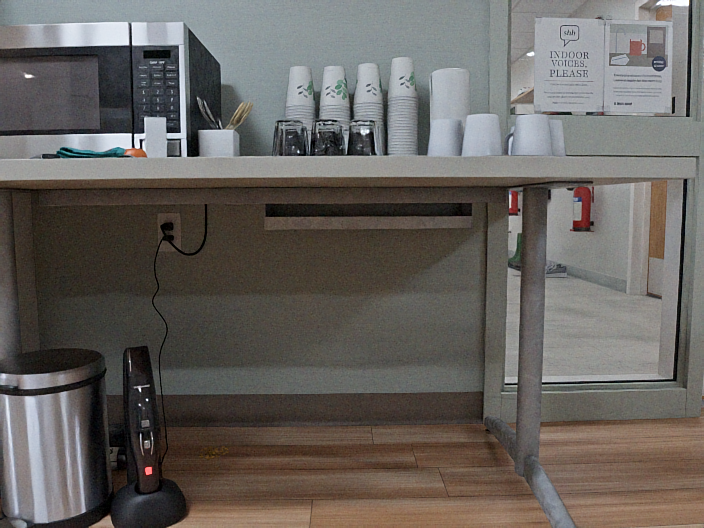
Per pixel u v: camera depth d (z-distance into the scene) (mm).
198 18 1625
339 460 1503
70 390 1133
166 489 1203
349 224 1456
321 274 1707
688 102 1705
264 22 1631
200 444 1604
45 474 1118
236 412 1739
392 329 1729
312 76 1649
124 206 1674
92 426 1181
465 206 1535
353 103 1660
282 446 1593
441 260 1712
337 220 1454
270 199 1365
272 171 914
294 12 1630
